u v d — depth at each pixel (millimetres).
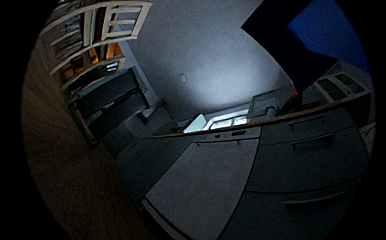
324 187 132
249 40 1769
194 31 2228
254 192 322
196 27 2141
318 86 751
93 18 294
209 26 1992
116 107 1001
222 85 2692
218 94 2896
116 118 996
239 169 469
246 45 1864
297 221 119
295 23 123
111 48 4148
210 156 681
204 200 403
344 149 137
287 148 390
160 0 1972
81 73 649
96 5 223
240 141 649
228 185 421
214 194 411
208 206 365
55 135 192
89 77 863
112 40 609
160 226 364
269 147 470
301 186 211
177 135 1296
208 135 934
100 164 729
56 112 276
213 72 2626
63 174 132
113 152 2425
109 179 649
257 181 357
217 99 2997
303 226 88
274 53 293
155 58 3359
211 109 3296
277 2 169
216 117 2897
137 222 361
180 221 334
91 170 425
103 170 684
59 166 131
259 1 1133
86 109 716
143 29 2881
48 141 120
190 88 3291
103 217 171
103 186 421
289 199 207
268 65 1840
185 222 322
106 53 1024
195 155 777
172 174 696
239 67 2218
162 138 1562
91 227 77
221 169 533
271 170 359
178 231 305
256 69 2033
